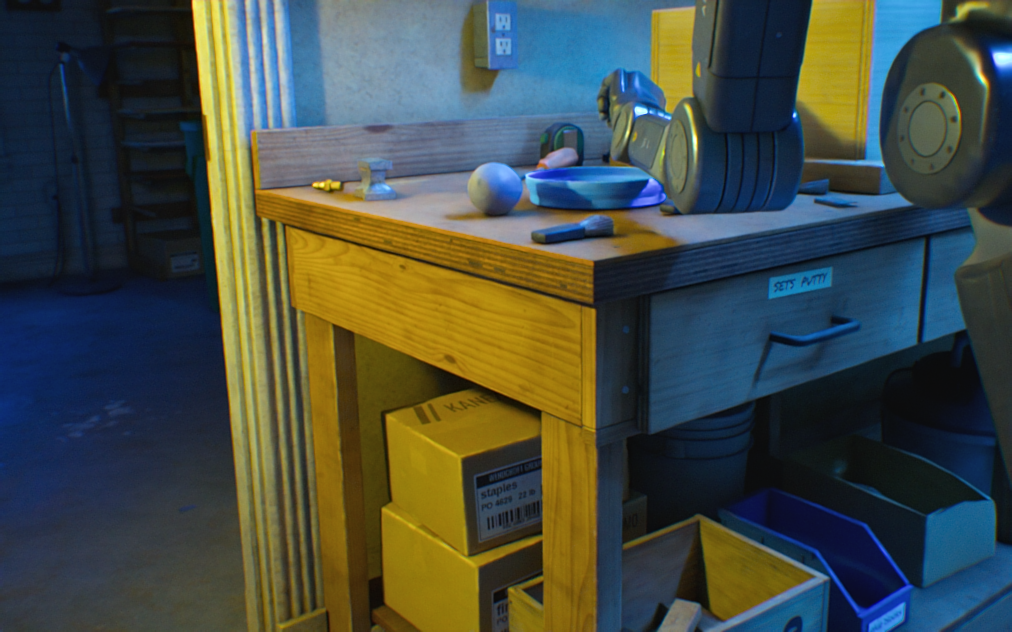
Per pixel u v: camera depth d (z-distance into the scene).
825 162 1.258
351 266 1.260
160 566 2.110
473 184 1.071
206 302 4.588
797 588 1.250
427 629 1.439
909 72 0.692
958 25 0.650
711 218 1.046
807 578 1.293
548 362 0.950
